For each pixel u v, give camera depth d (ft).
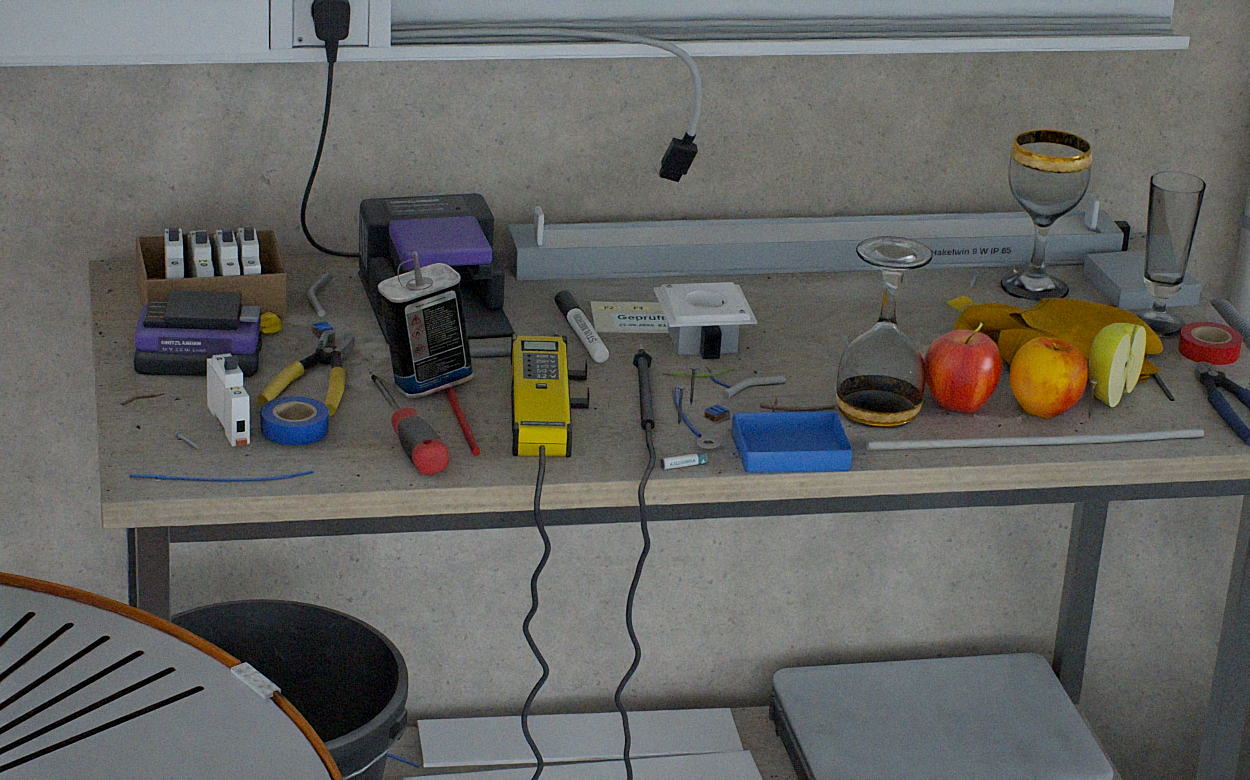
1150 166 10.629
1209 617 11.607
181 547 10.614
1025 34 10.156
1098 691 11.674
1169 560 11.445
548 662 11.132
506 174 10.176
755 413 9.051
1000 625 11.439
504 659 11.089
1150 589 11.492
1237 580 9.489
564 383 9.104
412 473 8.734
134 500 8.499
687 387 9.342
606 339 9.623
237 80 9.838
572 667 11.162
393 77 9.935
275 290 9.575
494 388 9.263
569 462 8.849
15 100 9.728
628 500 8.794
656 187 10.304
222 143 9.931
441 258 9.493
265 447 8.831
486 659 11.074
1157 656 11.648
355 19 9.601
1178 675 11.711
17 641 7.245
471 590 10.923
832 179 10.417
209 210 10.034
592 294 9.930
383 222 9.684
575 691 11.215
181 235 9.644
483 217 9.767
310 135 9.976
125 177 9.923
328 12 9.505
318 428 8.847
